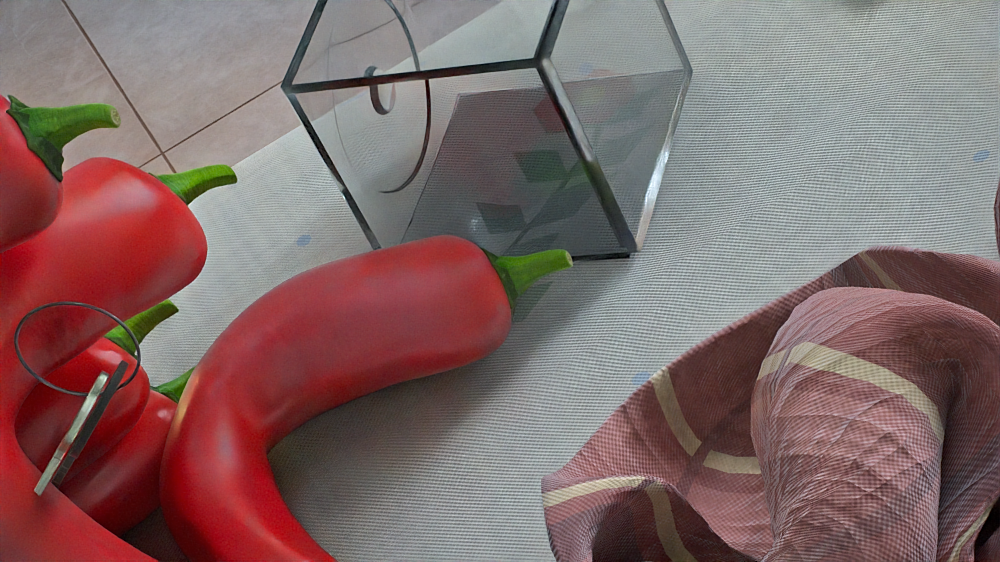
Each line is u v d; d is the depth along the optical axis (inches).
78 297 24.28
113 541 24.03
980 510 19.76
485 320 26.80
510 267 27.39
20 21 75.65
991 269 23.83
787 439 19.89
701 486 24.89
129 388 26.20
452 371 27.87
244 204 31.24
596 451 24.45
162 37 72.37
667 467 24.84
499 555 25.73
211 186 26.03
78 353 24.56
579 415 26.69
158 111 69.91
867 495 19.22
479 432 26.97
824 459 19.53
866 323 20.22
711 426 25.18
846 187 27.59
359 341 26.82
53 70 73.19
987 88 27.87
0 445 23.55
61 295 24.17
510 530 25.92
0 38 75.39
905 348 20.23
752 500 24.72
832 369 20.05
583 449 24.37
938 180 27.20
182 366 29.45
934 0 29.27
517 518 26.00
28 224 23.22
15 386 23.92
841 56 29.19
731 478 24.96
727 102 29.34
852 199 27.46
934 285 24.21
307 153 31.53
